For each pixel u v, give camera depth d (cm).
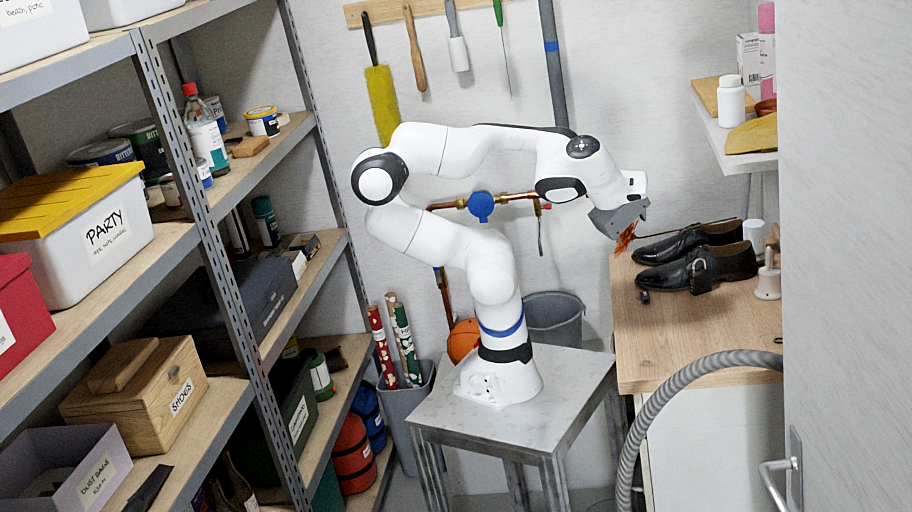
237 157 227.4
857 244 91.9
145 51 170.2
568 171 174.1
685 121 255.0
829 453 114.1
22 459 174.2
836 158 94.1
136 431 176.5
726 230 227.6
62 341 139.0
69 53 149.8
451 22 244.6
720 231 228.1
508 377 191.5
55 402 192.6
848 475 107.5
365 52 257.9
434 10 247.8
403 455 300.1
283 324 225.1
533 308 282.3
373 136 269.9
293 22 254.6
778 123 113.5
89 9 177.2
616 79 251.9
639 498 273.6
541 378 199.2
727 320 195.2
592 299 286.4
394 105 264.3
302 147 274.7
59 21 153.1
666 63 248.0
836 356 104.8
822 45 92.9
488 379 193.0
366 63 259.4
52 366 133.2
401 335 280.3
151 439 177.1
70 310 150.7
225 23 259.4
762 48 184.0
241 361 202.9
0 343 130.4
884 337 88.5
